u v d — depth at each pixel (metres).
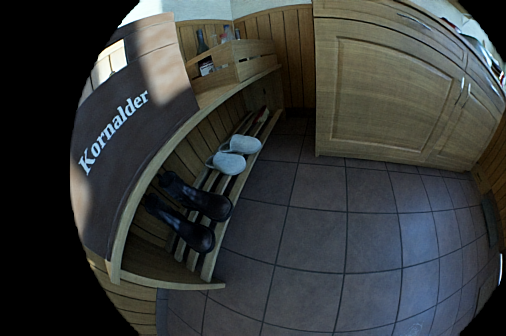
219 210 0.392
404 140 0.505
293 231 0.484
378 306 0.245
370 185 0.590
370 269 0.354
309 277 0.365
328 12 0.205
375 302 0.260
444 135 0.396
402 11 0.112
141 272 0.071
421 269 0.288
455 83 0.199
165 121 0.164
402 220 0.454
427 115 0.372
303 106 0.981
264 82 0.791
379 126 0.492
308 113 1.013
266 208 0.554
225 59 0.312
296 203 0.563
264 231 0.487
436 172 0.589
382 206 0.513
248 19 0.460
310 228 0.488
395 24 0.167
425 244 0.353
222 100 0.314
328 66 0.359
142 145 0.120
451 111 0.296
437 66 0.203
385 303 0.245
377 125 0.491
